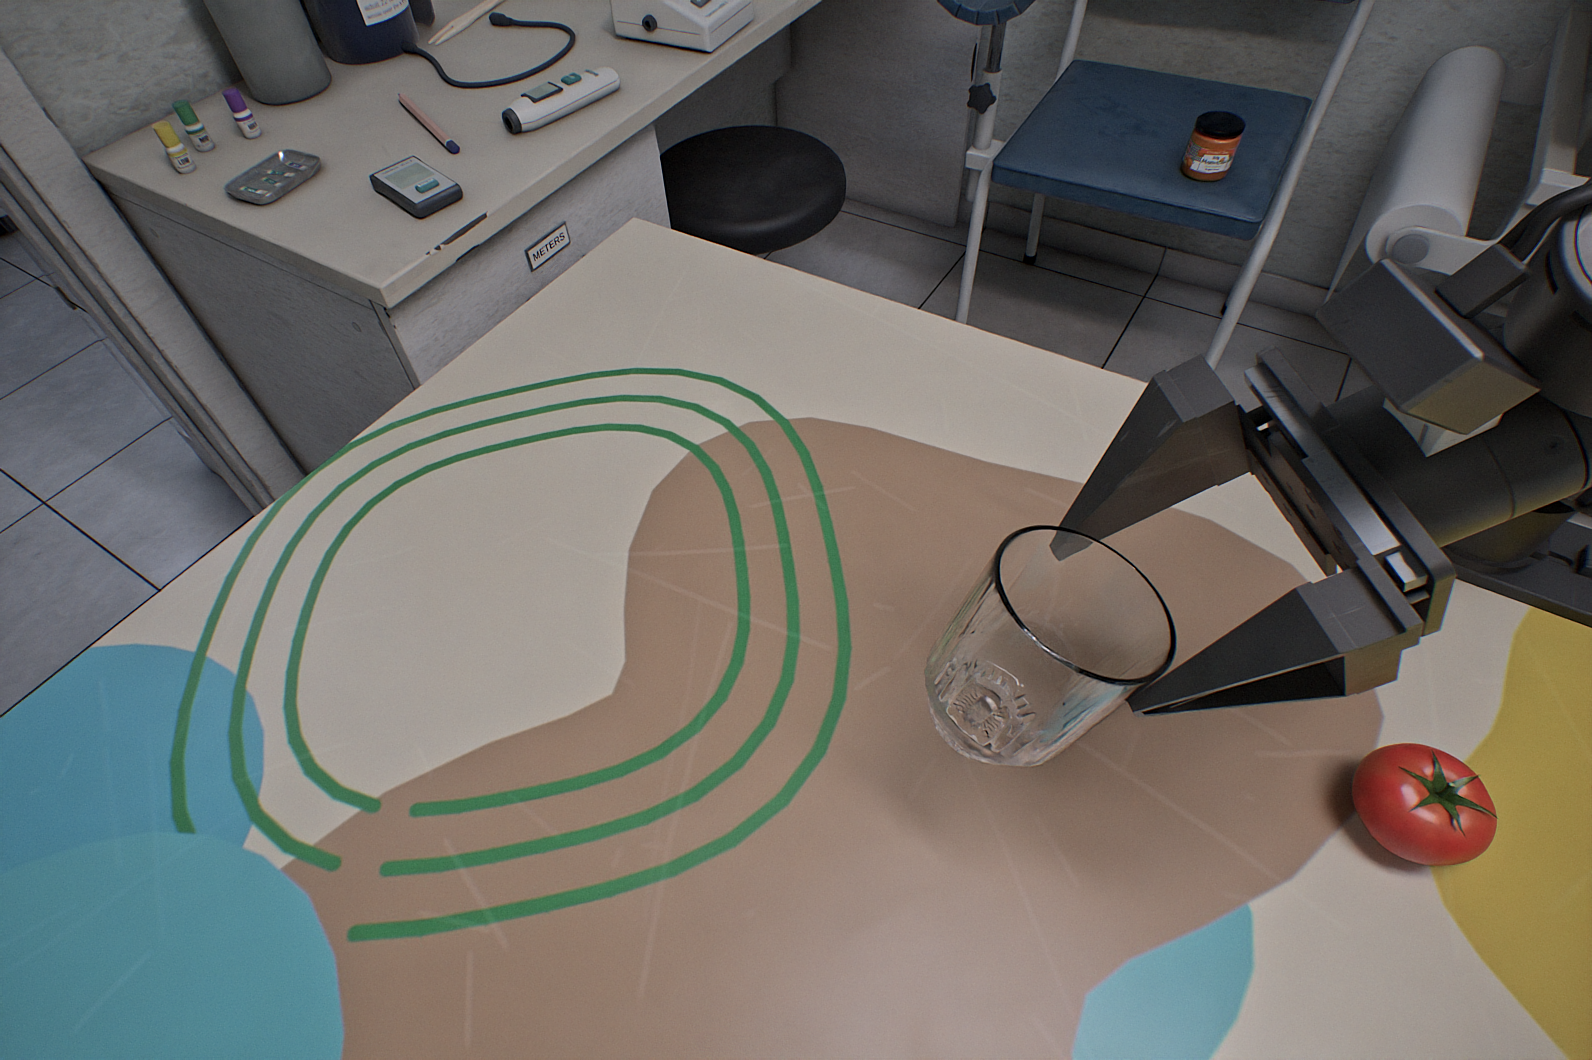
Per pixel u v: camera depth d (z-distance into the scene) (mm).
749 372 714
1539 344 247
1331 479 290
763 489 630
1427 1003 398
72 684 562
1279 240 1729
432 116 981
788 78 2060
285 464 1345
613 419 689
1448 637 517
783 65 2004
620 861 465
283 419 1251
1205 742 485
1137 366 1729
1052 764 483
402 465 671
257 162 938
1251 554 564
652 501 630
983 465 630
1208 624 533
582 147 911
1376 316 244
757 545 597
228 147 965
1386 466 288
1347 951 414
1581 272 220
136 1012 433
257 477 1320
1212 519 585
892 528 599
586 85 956
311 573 608
